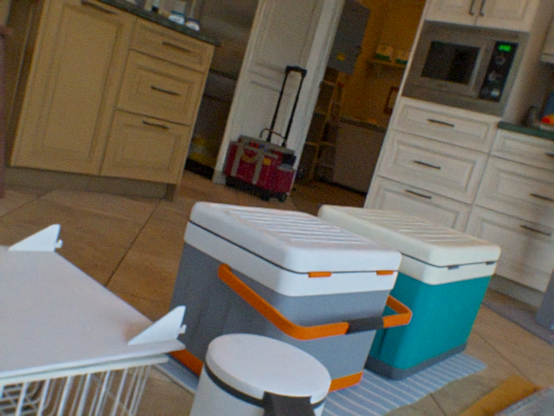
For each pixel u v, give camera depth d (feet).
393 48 23.764
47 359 2.257
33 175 8.604
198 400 2.485
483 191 10.698
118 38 8.699
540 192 10.087
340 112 22.910
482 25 10.859
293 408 2.255
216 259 4.036
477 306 6.202
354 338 4.424
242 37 14.167
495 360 6.560
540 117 12.077
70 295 2.943
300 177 21.433
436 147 11.298
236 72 14.227
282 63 15.024
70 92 8.377
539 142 10.144
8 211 7.017
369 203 12.129
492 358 6.603
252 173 13.856
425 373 5.507
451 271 5.100
